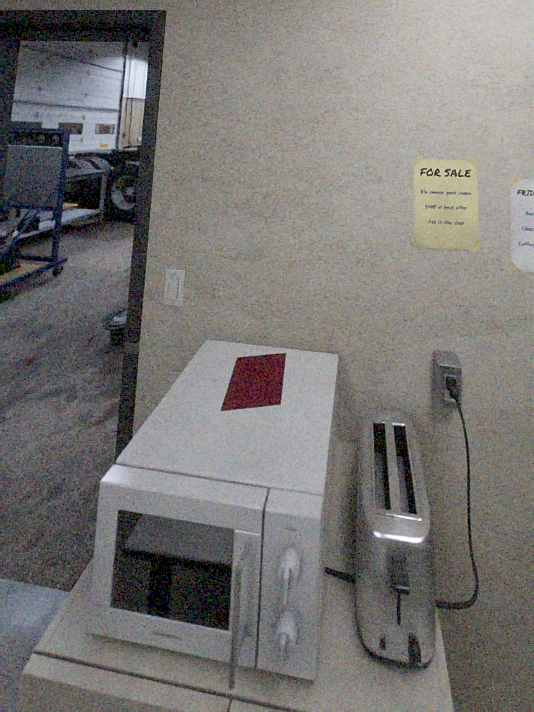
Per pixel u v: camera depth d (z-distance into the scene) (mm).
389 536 512
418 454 645
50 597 1009
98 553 506
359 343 858
